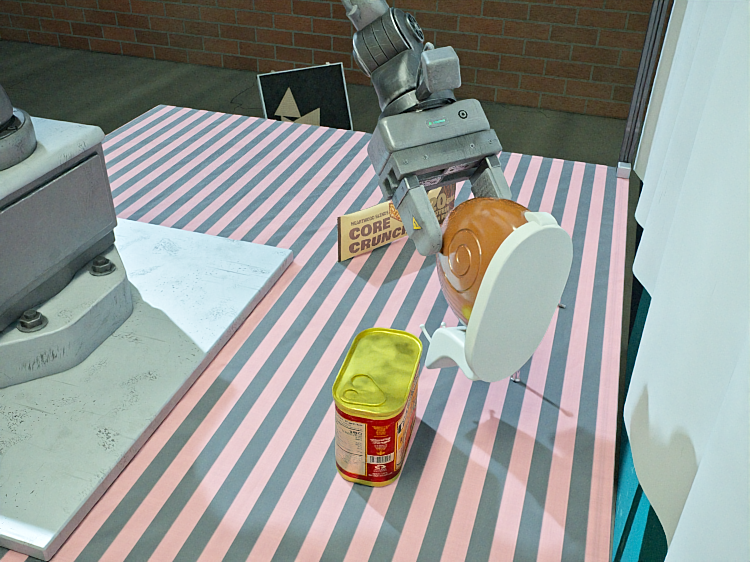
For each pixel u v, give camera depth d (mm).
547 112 3660
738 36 443
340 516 542
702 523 323
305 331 736
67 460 563
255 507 548
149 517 538
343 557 512
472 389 666
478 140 591
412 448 602
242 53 4087
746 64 431
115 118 3469
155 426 610
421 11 3636
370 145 605
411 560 511
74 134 669
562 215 964
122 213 944
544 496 562
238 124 1224
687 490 497
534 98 3675
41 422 597
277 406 642
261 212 954
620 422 1776
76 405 615
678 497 514
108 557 508
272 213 953
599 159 3162
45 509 523
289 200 986
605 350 719
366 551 517
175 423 621
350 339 726
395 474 565
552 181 1055
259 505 549
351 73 3933
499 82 3692
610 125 3520
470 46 3646
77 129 680
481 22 3568
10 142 598
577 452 602
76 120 3437
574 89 3587
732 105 446
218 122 1230
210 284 777
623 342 2050
